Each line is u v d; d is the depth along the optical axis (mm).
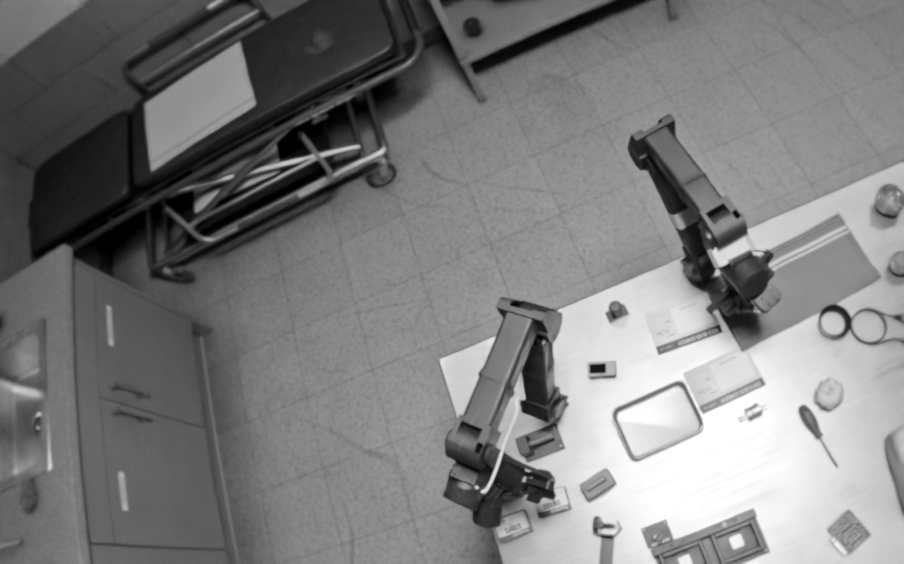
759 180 2359
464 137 2829
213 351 2848
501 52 2938
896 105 2283
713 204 1090
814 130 2356
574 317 1494
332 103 2306
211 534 2286
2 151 2709
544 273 2496
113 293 2307
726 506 1256
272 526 2472
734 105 2495
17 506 1757
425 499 2331
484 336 2482
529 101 2794
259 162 2741
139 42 2518
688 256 1330
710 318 1397
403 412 2474
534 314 1056
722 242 1078
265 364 2738
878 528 1147
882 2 2447
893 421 1205
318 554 2377
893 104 2288
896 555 1118
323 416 2570
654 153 1171
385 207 2826
